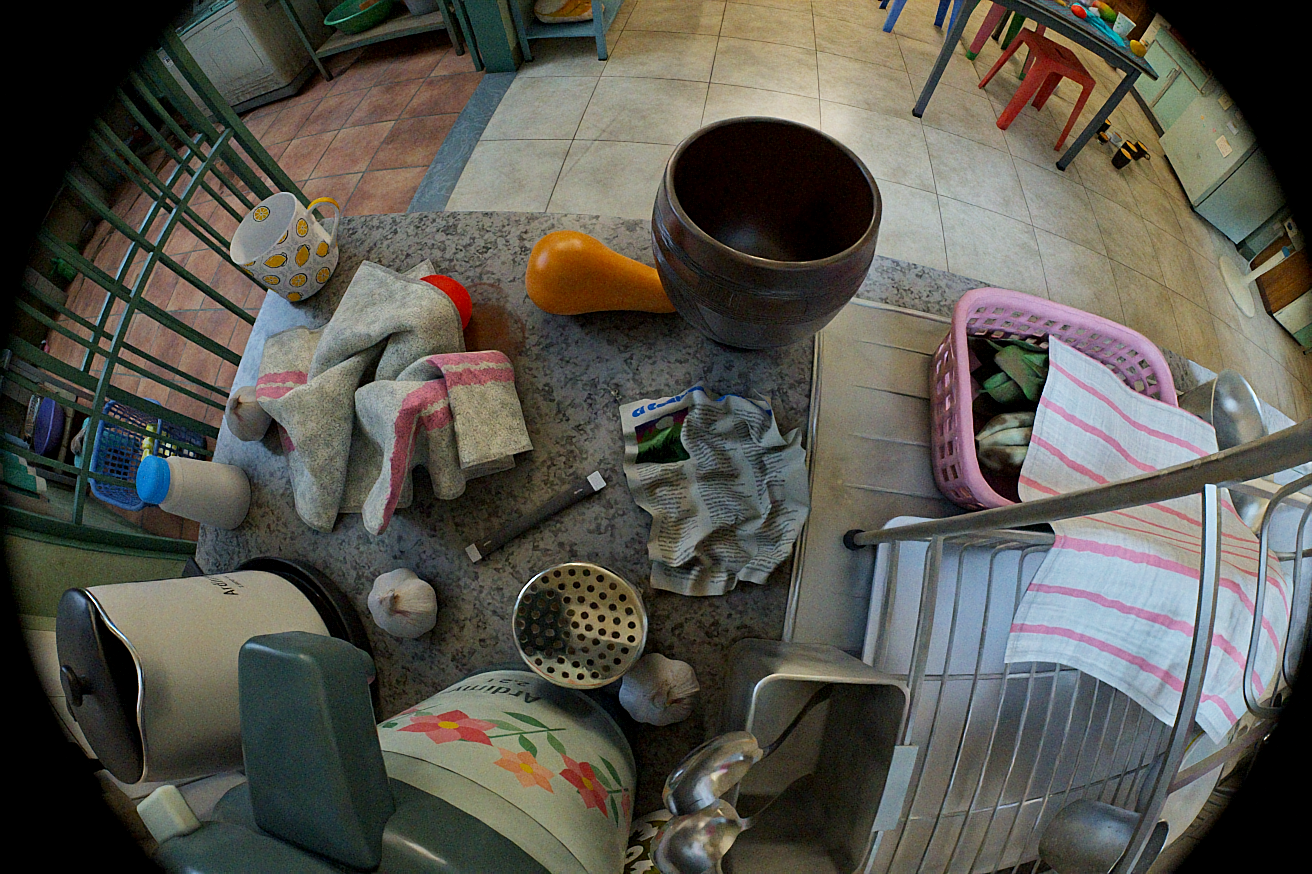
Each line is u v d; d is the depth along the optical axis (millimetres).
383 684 327
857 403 371
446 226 414
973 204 1413
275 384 335
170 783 209
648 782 313
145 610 165
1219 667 148
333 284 404
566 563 254
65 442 1041
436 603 329
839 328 385
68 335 358
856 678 206
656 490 353
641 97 1510
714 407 355
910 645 326
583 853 141
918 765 304
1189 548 205
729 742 195
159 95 407
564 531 354
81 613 123
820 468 360
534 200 1401
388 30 1421
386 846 89
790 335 283
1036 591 237
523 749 184
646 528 354
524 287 397
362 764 97
